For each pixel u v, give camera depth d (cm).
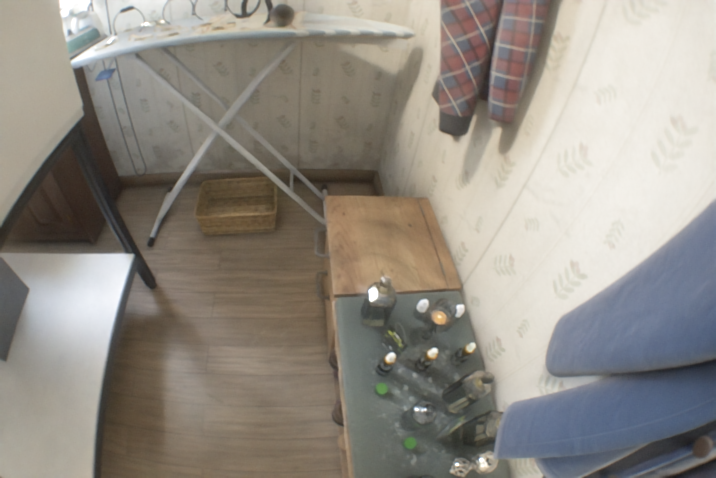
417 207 92.3
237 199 148.2
